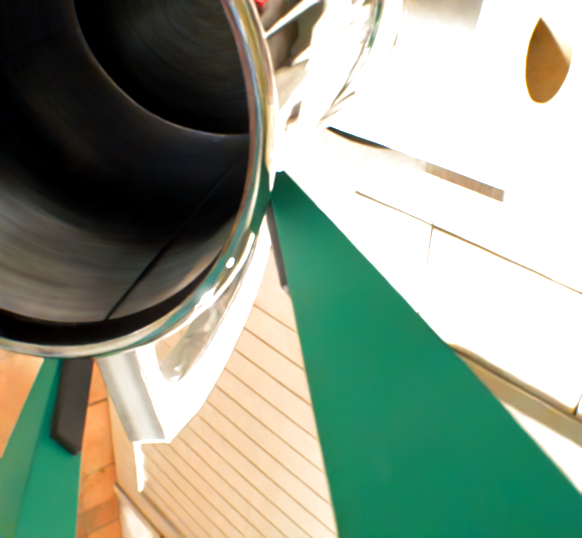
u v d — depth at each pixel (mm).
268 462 1089
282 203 106
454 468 52
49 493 94
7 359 1326
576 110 311
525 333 637
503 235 627
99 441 1579
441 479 52
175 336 1211
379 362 66
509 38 250
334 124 341
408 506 52
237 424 1130
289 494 1068
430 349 63
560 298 597
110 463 1634
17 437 103
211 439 1218
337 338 73
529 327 631
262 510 1150
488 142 266
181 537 1448
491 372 678
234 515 1237
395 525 51
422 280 722
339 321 75
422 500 51
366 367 67
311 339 76
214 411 1175
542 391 638
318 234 92
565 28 286
